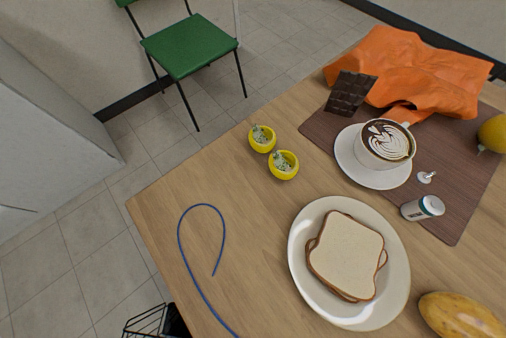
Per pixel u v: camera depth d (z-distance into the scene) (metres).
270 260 0.344
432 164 0.412
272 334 0.299
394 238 0.336
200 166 0.430
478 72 0.497
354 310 0.296
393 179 0.390
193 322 0.309
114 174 1.250
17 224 1.041
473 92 0.491
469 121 0.458
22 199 0.967
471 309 0.262
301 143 0.448
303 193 0.396
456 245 0.346
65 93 1.147
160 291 0.961
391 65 0.537
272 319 0.307
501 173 0.402
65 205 1.169
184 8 1.273
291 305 0.315
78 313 0.931
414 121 0.417
